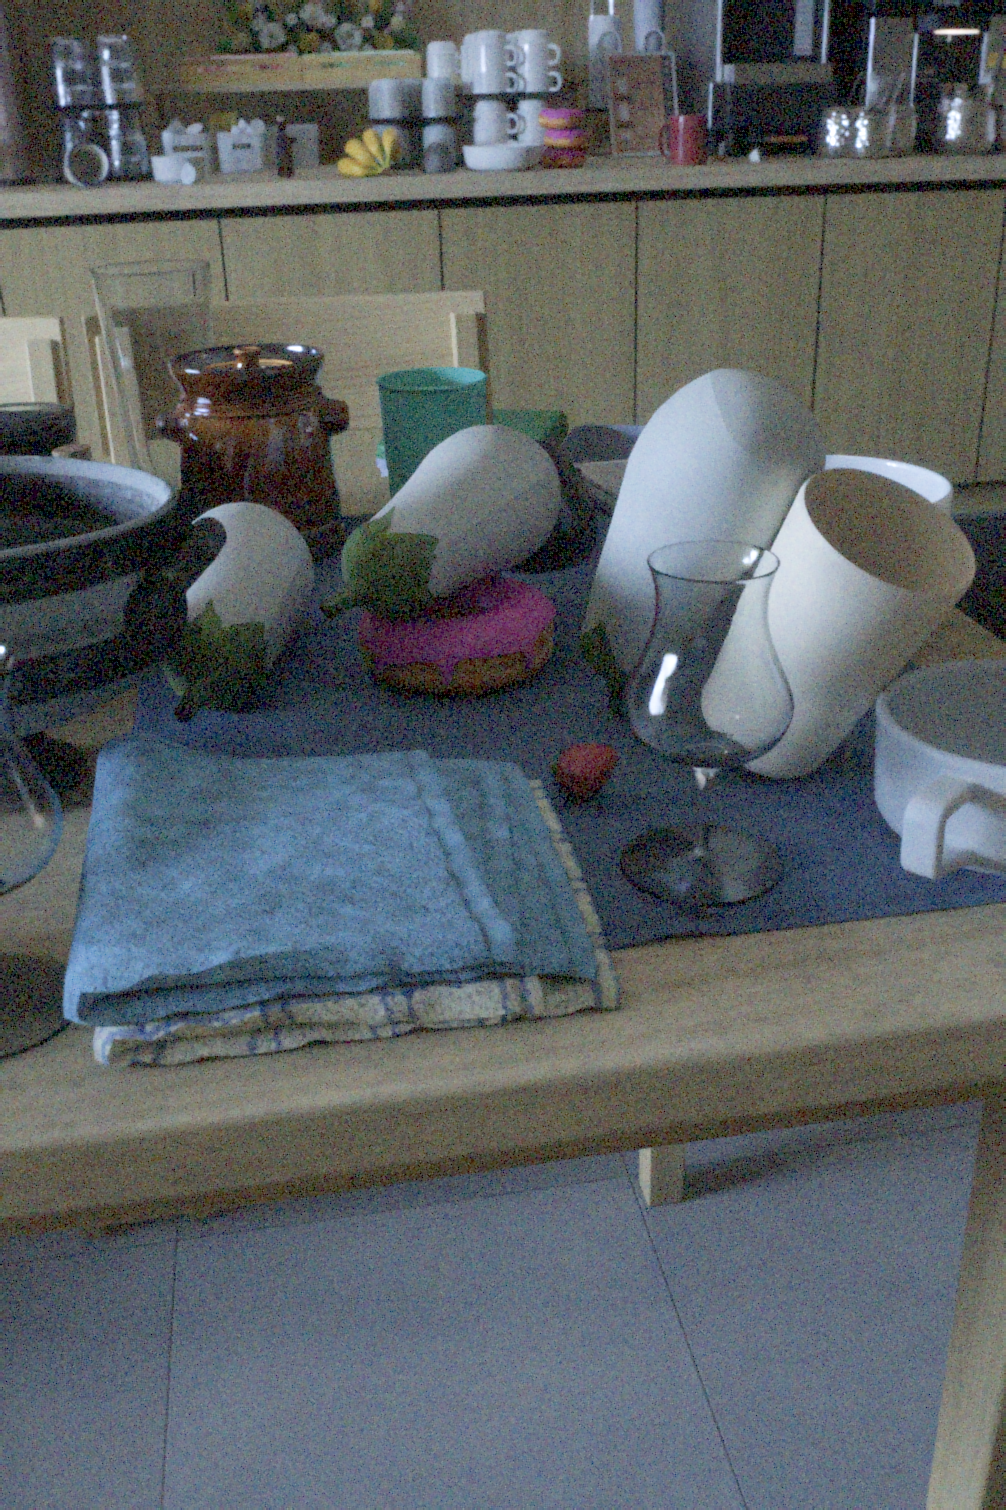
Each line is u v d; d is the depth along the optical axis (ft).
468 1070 1.406
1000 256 10.308
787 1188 4.504
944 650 2.399
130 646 1.789
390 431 3.031
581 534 2.857
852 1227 4.342
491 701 2.241
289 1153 1.380
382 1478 3.588
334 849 1.617
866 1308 4.050
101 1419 3.767
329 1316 4.077
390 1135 1.392
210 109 11.900
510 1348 3.956
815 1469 3.577
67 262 9.203
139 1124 1.345
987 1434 2.066
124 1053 1.414
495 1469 3.604
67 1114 1.358
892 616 1.687
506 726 2.153
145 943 1.434
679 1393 3.803
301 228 9.370
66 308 9.324
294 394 2.782
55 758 2.007
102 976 1.375
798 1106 1.473
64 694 1.744
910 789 1.699
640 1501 3.510
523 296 9.820
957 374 10.632
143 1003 1.394
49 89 11.618
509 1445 3.668
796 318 10.228
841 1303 4.070
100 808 1.676
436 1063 1.417
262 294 9.508
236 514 2.370
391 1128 1.389
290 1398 3.819
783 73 10.317
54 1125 1.344
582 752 1.877
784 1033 1.447
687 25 11.035
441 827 1.660
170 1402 3.814
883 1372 3.845
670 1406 3.766
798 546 1.714
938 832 1.567
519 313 9.866
